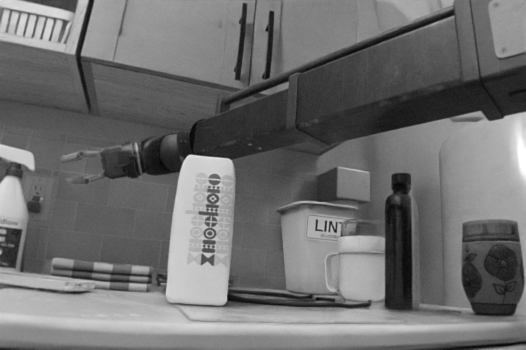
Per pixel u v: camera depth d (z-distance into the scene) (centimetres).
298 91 47.1
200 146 61.1
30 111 97.3
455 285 101.1
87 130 101.6
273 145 55.3
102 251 96.6
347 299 72.5
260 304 47.4
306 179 122.1
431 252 133.9
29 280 42.2
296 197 119.5
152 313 32.6
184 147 63.9
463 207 101.5
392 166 135.6
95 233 97.0
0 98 94.1
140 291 56.9
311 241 86.3
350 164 129.4
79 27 73.7
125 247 98.8
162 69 78.1
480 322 38.8
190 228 41.0
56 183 96.1
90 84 84.6
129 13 78.9
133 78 81.0
